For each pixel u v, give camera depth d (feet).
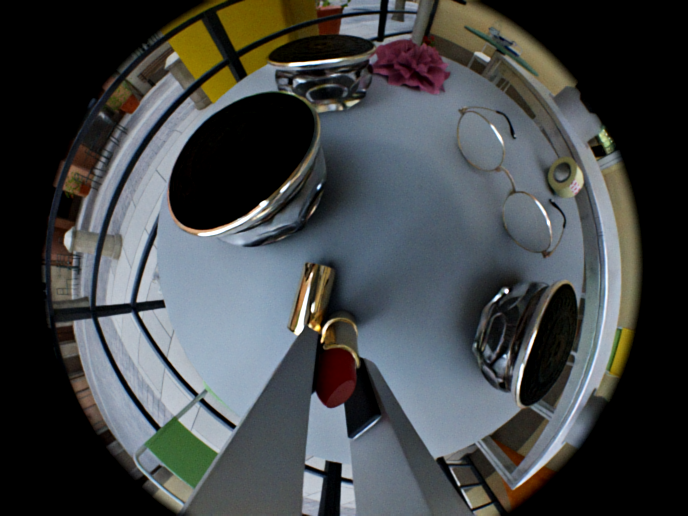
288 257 0.375
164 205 0.398
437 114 0.389
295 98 0.203
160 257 0.388
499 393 0.335
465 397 0.341
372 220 0.374
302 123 0.199
